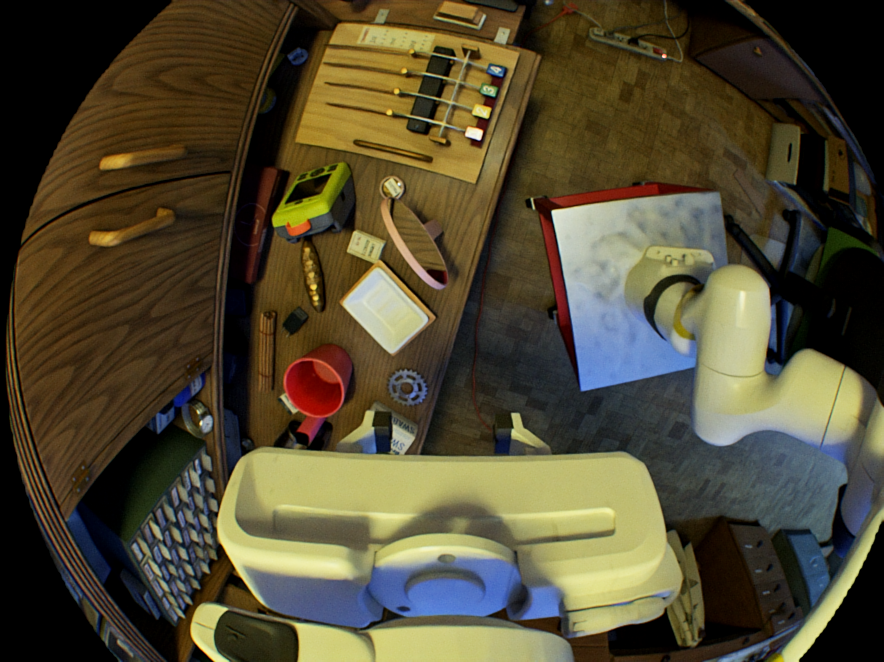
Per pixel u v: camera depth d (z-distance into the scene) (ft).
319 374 2.448
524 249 4.257
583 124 3.655
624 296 2.637
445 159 1.874
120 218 0.852
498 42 1.644
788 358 2.736
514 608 0.514
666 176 3.757
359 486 0.572
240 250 1.980
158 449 1.794
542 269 4.323
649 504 0.547
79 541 1.399
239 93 1.194
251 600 2.490
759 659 2.938
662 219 2.400
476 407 5.021
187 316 1.464
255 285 2.280
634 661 2.919
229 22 0.826
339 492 0.558
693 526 5.651
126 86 0.540
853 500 0.685
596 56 3.297
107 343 0.956
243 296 2.239
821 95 1.296
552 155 3.832
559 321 3.873
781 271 3.629
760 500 5.394
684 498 5.411
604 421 4.979
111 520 1.240
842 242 2.014
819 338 2.132
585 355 2.828
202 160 1.186
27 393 0.492
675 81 3.260
